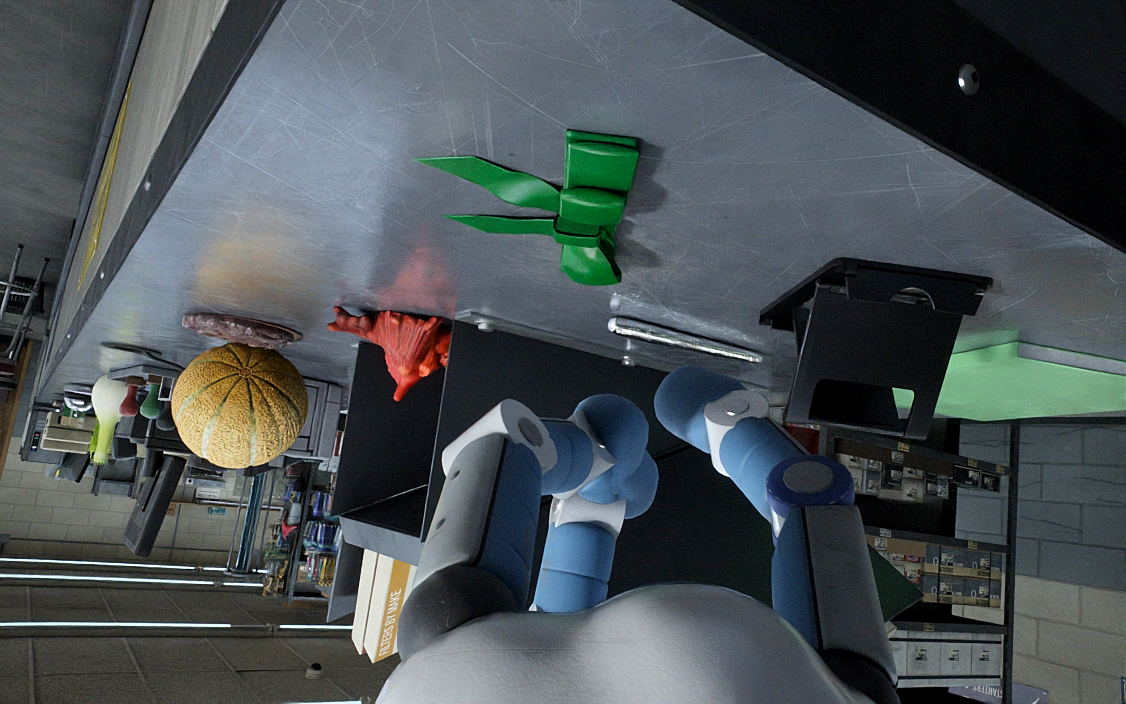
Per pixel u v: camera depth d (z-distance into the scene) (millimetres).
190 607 8195
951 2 279
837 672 135
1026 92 295
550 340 658
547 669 106
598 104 263
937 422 3711
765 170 296
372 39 242
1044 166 299
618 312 544
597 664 106
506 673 106
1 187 4024
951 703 3456
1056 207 302
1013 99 290
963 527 4824
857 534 163
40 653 5882
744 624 108
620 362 708
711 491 699
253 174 370
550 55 238
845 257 378
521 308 569
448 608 120
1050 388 563
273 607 8757
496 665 107
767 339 569
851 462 2927
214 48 339
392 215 402
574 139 284
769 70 231
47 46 2498
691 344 575
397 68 257
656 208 347
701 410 210
